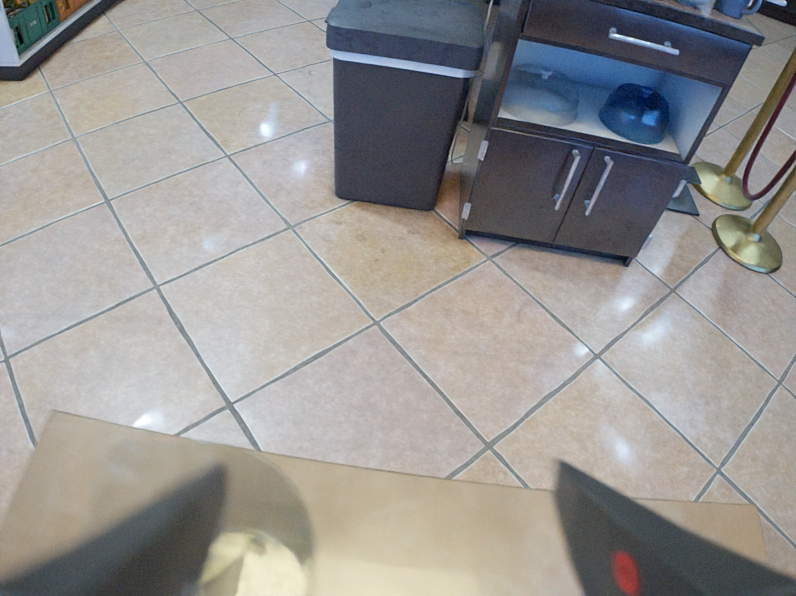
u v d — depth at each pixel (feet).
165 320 4.579
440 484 1.086
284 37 8.354
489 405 4.440
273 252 5.254
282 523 0.994
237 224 5.445
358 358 4.586
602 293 5.442
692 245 6.164
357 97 4.847
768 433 4.546
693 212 6.543
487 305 5.145
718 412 4.644
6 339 4.213
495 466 4.093
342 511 1.025
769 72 10.757
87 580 0.221
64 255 4.901
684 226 6.385
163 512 0.298
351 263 5.283
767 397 4.825
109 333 4.413
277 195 5.803
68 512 0.937
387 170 5.494
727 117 8.679
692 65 3.891
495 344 4.857
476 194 5.137
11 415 3.789
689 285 5.700
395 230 5.662
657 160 4.620
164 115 6.578
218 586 0.901
